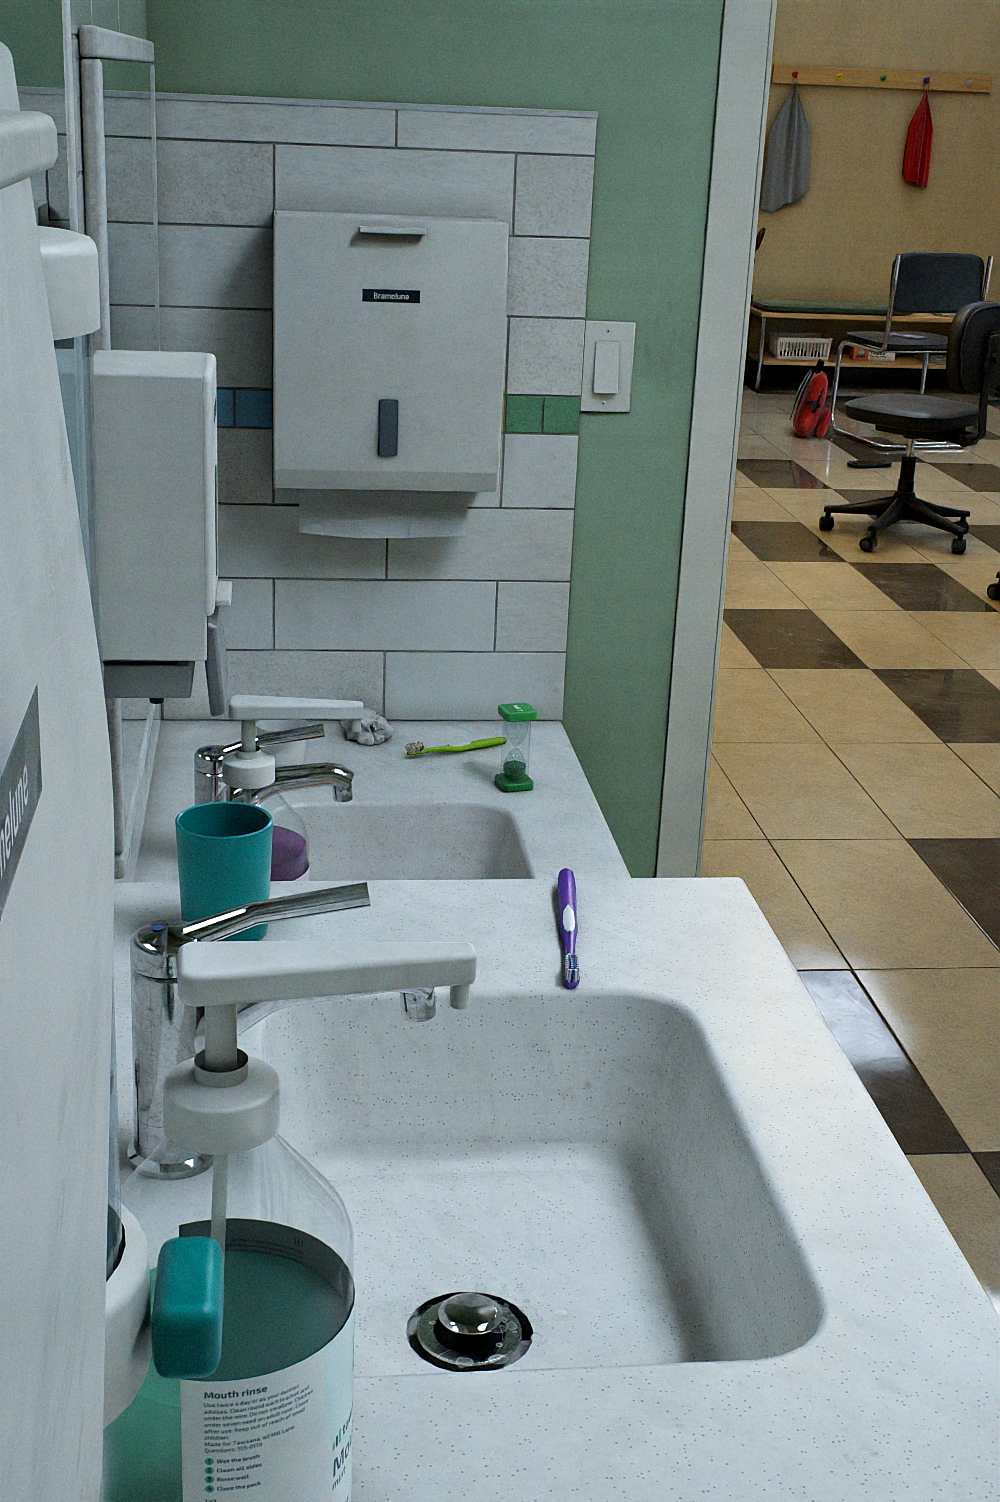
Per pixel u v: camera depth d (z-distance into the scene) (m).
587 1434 0.915
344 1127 1.364
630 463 2.449
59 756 0.288
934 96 9.843
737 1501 0.876
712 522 2.484
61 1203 0.278
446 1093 1.370
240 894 1.386
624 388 2.407
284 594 2.448
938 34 9.734
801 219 9.986
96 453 1.359
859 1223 1.097
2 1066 0.220
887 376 10.336
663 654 2.548
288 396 2.246
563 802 2.268
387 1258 1.270
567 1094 1.382
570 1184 1.357
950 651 5.328
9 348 0.279
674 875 2.661
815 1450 0.911
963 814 4.107
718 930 1.473
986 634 5.517
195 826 1.423
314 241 2.194
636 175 2.321
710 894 1.539
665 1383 0.954
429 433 2.284
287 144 2.254
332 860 2.249
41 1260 0.251
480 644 2.504
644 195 2.331
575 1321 1.215
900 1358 0.981
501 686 2.528
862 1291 1.034
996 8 9.723
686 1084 1.328
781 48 9.667
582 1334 1.202
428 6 2.224
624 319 2.382
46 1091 0.254
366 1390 0.939
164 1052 1.084
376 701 2.515
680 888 1.547
